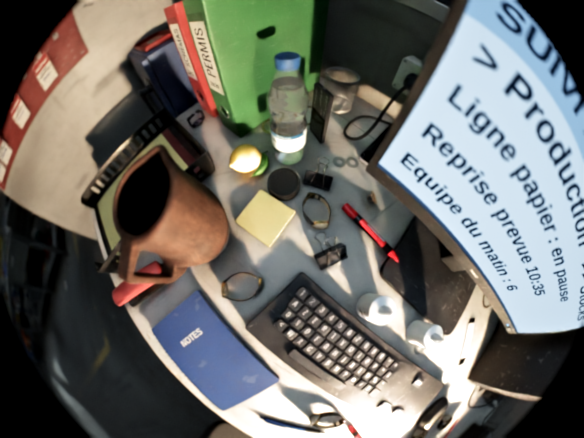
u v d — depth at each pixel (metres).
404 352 0.252
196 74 0.288
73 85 0.200
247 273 0.292
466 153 0.124
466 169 0.134
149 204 0.221
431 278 0.289
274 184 0.337
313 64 0.374
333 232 0.328
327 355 0.245
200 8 0.117
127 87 0.444
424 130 0.147
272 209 0.329
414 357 0.246
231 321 0.272
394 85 0.314
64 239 0.948
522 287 0.116
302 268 0.306
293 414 0.208
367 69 0.371
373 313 0.229
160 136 0.387
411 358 0.246
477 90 0.076
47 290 0.580
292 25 0.235
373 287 0.297
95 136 0.449
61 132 0.264
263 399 0.220
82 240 0.976
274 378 0.229
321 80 0.482
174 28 0.181
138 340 0.783
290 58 0.175
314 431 0.185
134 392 0.583
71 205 0.473
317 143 0.392
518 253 0.113
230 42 0.194
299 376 0.241
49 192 0.309
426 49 0.222
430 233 0.318
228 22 0.160
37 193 0.231
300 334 0.257
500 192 0.110
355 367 0.232
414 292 0.281
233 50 0.211
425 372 0.220
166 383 0.693
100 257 0.951
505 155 0.087
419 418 0.178
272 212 0.327
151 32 0.330
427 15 0.151
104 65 0.274
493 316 0.256
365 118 0.428
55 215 0.381
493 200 0.123
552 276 0.060
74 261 0.896
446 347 0.246
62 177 0.365
